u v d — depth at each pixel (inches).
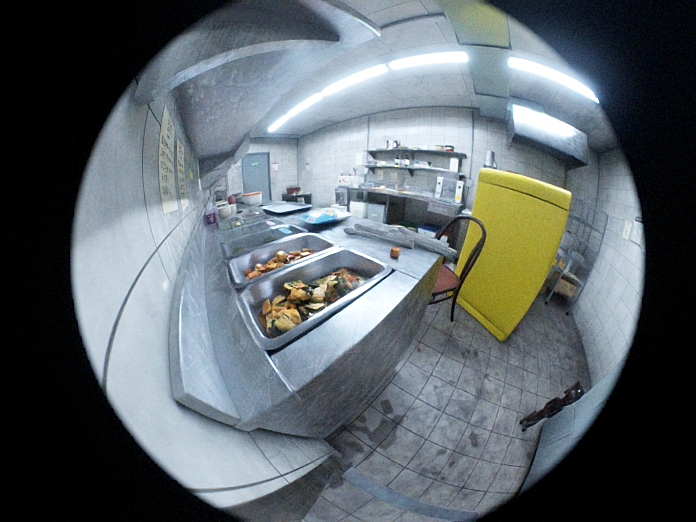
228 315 8.46
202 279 10.58
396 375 33.37
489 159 56.02
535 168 46.63
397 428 21.06
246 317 8.52
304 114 101.00
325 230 23.97
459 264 54.32
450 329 45.50
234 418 2.97
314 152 167.24
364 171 131.23
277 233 25.18
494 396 21.94
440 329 45.94
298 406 6.04
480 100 38.15
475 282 48.04
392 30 14.62
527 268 29.51
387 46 24.88
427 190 103.32
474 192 82.15
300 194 182.53
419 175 103.66
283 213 33.53
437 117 75.54
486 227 41.65
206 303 8.90
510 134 42.92
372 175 129.96
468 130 66.88
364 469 12.61
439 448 14.75
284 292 13.67
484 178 38.05
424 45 20.01
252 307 11.24
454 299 43.86
